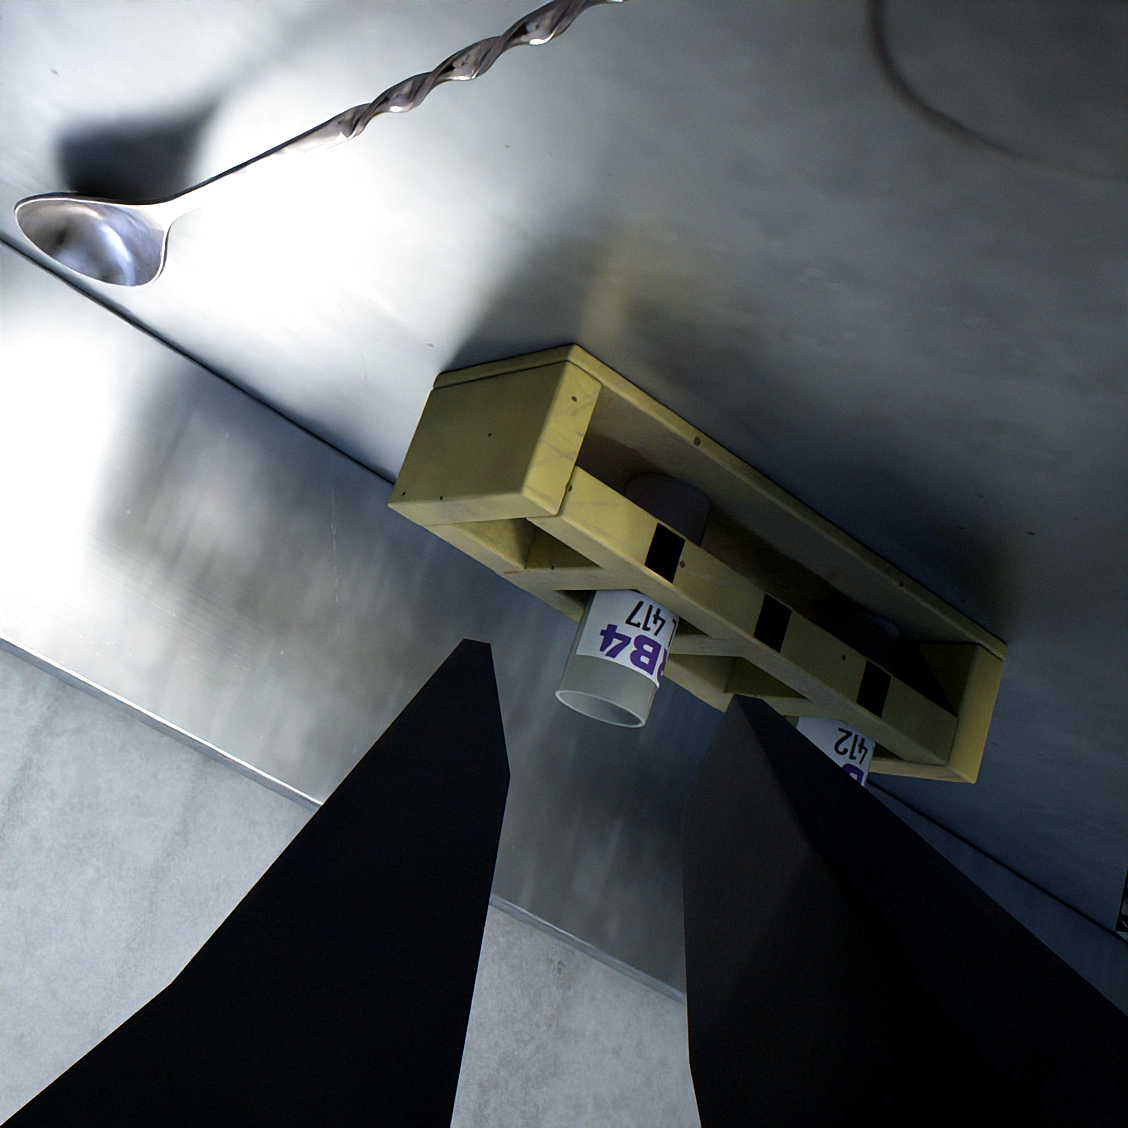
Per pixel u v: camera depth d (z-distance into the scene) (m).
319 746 0.368
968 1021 0.052
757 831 0.070
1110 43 0.162
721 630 0.287
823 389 0.253
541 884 0.390
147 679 0.351
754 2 0.179
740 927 0.070
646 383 0.278
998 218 0.195
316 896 0.055
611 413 0.287
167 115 0.264
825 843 0.063
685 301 0.247
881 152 0.194
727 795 0.076
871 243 0.212
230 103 0.251
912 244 0.208
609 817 0.402
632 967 0.400
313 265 0.293
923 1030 0.053
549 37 0.181
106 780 0.359
